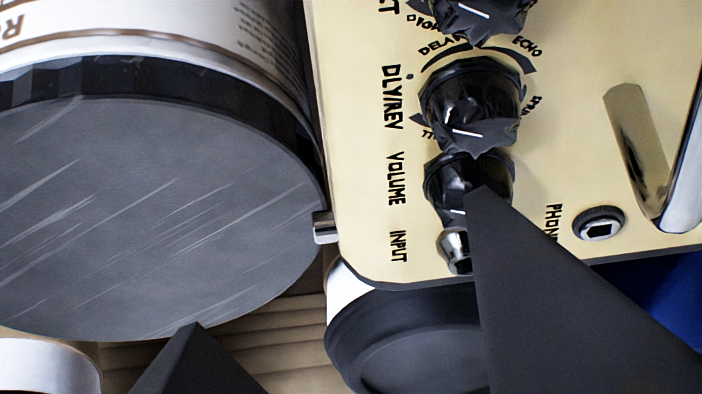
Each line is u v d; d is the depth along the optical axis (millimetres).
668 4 209
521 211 256
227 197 307
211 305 349
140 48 282
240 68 296
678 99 231
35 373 373
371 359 352
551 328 54
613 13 209
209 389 76
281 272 339
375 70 215
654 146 216
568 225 263
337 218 267
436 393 374
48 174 291
